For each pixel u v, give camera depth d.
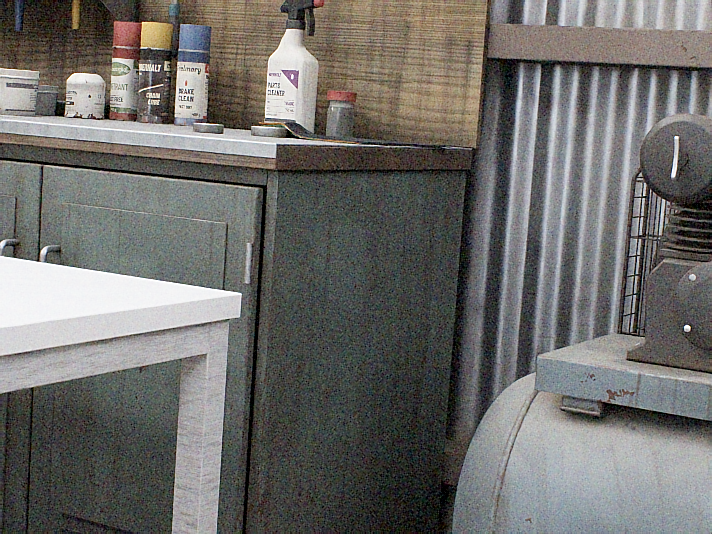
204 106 2.763
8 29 3.152
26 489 2.312
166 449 2.149
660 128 1.843
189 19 2.891
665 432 1.887
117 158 2.192
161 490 2.160
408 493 2.526
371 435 2.379
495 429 1.997
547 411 1.973
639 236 2.256
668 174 1.839
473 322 2.743
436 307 2.535
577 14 2.599
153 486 2.167
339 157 2.161
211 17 2.862
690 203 1.843
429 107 2.618
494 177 2.709
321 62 2.733
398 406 2.452
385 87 2.663
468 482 1.987
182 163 2.127
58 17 3.074
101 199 2.188
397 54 2.645
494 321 2.713
